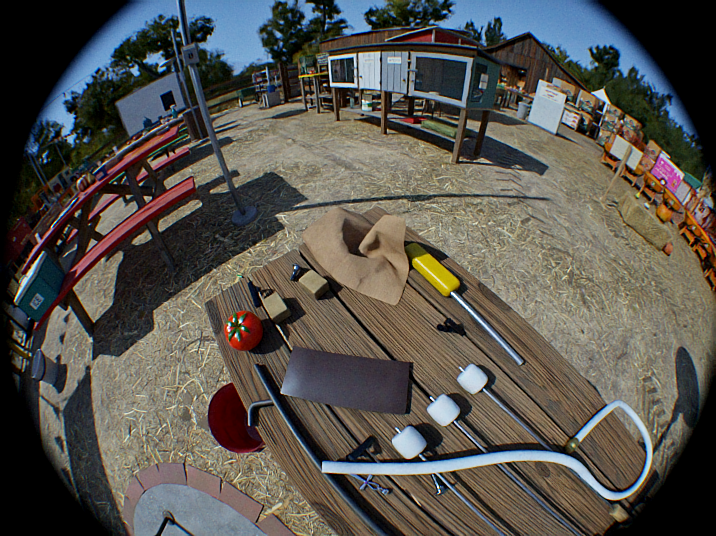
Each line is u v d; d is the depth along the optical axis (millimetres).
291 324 325
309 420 242
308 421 241
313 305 345
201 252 1315
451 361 284
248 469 601
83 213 842
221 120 4811
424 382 269
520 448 197
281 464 205
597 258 1220
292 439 226
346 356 288
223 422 591
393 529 153
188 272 1204
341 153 2145
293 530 458
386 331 316
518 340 293
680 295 880
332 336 313
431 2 15024
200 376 824
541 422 213
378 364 281
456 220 1429
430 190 1659
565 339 873
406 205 1528
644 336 765
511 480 173
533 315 976
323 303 347
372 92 5471
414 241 424
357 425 239
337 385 265
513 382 256
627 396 586
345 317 331
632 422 482
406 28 3789
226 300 351
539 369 261
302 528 468
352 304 344
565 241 1326
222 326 321
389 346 302
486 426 225
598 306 965
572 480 143
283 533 442
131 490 369
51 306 510
